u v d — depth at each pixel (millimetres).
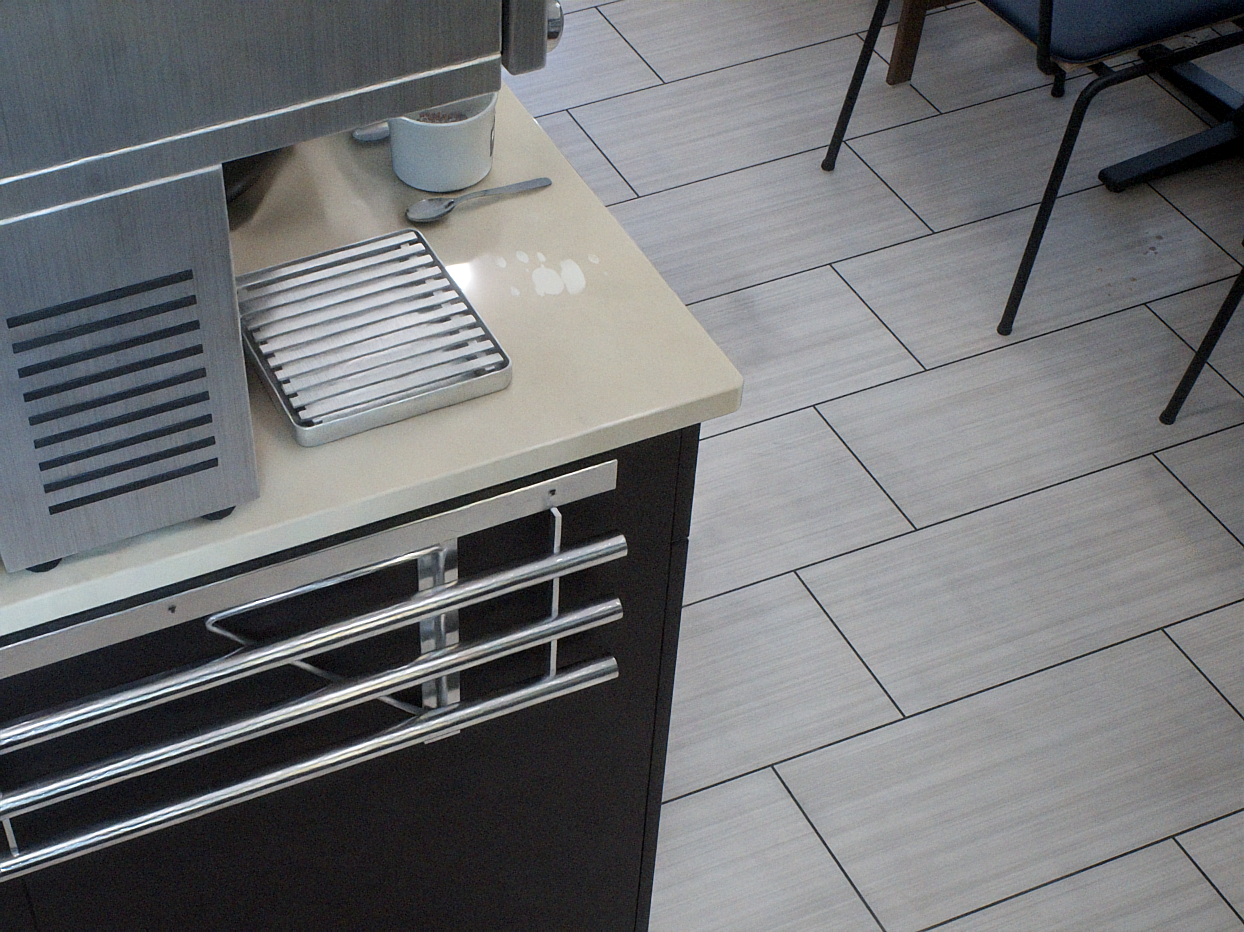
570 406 1636
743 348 3129
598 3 3835
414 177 1833
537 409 1635
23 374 1375
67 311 1353
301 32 1274
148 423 1449
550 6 1520
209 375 1439
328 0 1265
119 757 1670
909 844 2477
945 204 3361
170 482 1496
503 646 1745
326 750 1769
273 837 1872
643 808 2077
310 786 1840
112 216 1315
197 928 1927
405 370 1635
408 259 1742
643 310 1716
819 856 2470
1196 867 2437
